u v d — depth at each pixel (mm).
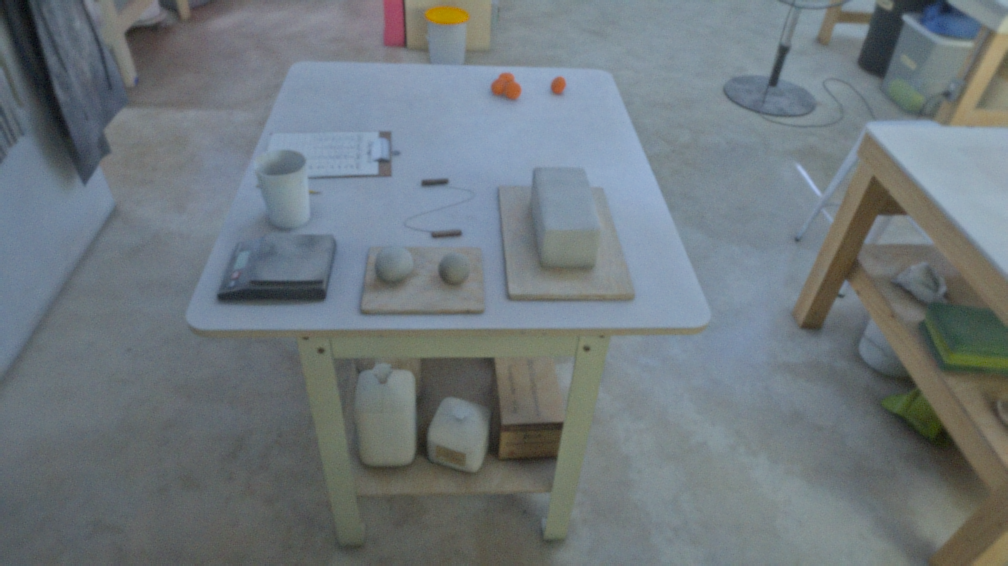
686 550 1917
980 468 1852
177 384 2264
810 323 2621
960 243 1805
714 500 2043
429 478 1765
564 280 1403
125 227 2884
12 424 2110
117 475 1997
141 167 3238
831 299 2542
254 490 1984
